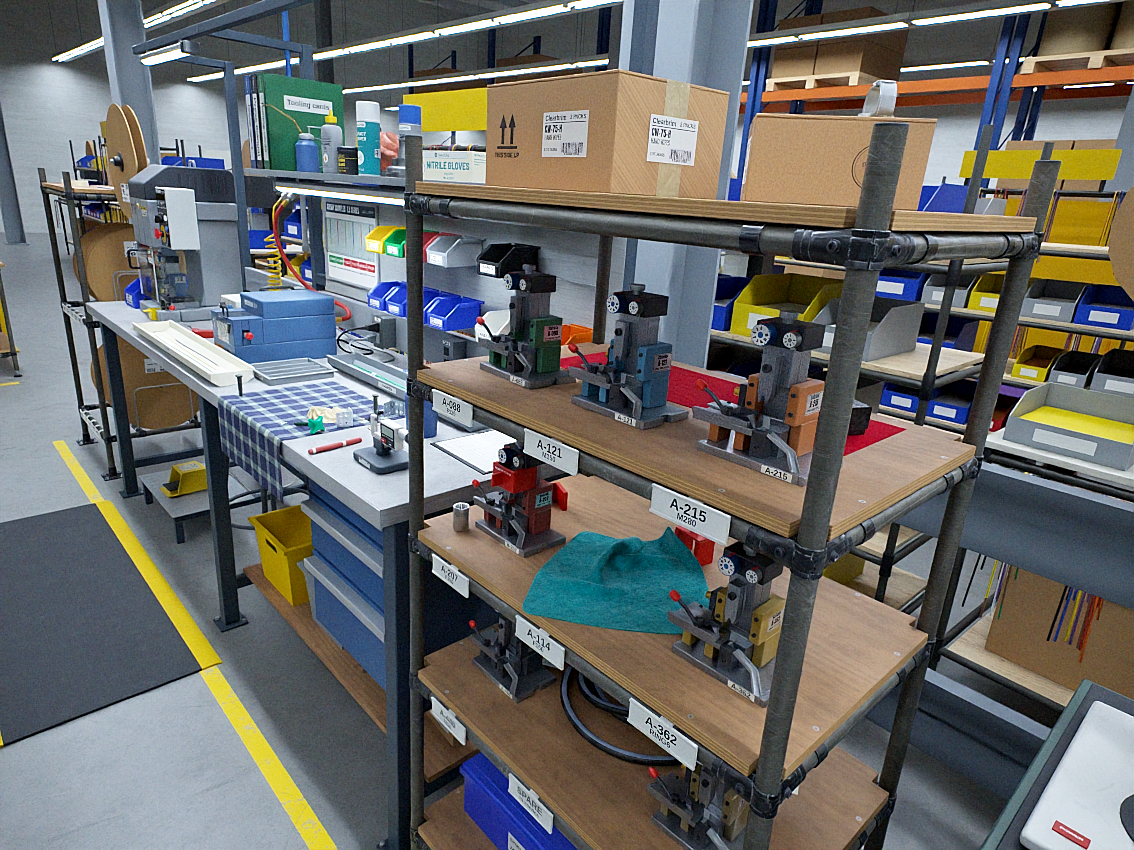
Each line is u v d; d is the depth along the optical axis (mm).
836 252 632
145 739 1970
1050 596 2049
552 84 1005
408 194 1129
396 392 2009
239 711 2086
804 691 943
